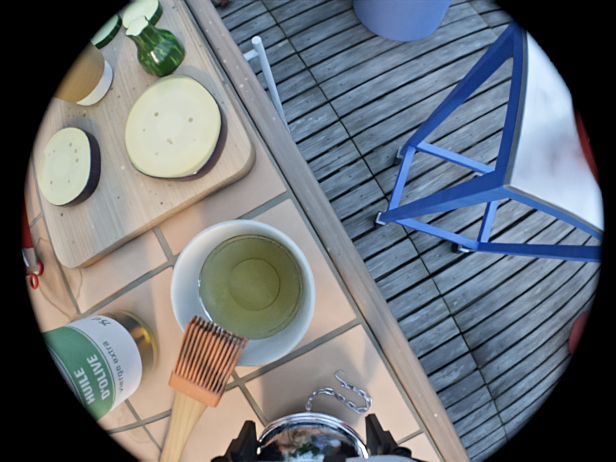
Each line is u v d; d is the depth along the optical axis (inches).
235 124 7.24
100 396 5.02
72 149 6.98
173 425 6.32
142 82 7.42
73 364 4.67
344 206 43.19
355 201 43.15
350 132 43.54
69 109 7.54
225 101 7.27
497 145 42.47
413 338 42.14
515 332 41.22
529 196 11.19
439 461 7.31
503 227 41.98
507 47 14.42
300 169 7.79
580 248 18.06
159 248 7.90
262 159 7.87
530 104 10.95
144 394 7.76
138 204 7.28
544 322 41.26
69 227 7.37
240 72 7.98
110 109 7.44
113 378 5.60
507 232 41.93
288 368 7.62
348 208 43.15
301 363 7.61
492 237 43.31
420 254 43.40
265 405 7.61
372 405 7.48
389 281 42.45
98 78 6.69
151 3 7.14
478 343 41.44
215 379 5.70
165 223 7.92
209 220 7.87
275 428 6.25
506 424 40.54
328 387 7.55
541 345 41.15
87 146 6.95
